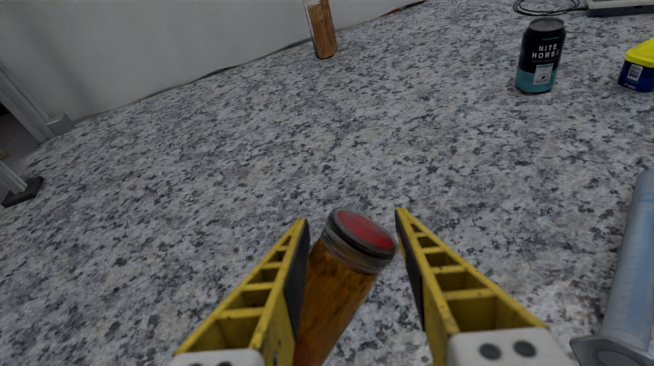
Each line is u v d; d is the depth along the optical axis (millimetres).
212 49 890
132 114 838
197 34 857
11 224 613
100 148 747
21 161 2598
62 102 859
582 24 690
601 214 382
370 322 351
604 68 571
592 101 519
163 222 529
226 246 467
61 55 788
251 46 900
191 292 425
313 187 514
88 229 556
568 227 379
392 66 731
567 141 471
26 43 764
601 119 487
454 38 763
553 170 441
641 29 632
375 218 447
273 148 607
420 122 571
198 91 851
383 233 168
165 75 883
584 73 573
